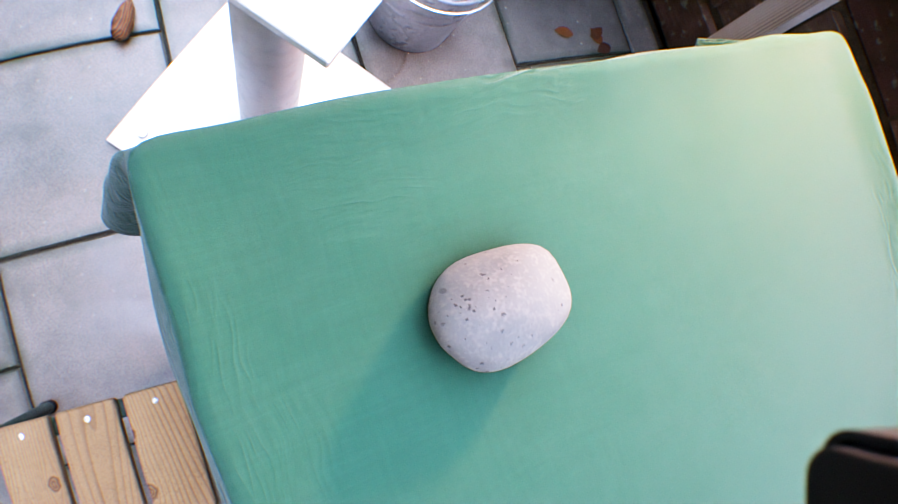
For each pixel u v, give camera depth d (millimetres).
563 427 393
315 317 338
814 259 530
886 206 593
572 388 401
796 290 512
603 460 402
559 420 393
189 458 545
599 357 414
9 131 877
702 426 443
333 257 347
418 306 365
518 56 1313
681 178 472
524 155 413
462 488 358
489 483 366
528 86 416
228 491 298
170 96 986
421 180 378
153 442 533
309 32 400
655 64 467
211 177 320
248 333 320
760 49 535
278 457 315
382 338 352
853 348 538
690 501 429
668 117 476
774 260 505
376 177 365
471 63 1259
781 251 511
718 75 505
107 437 519
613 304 425
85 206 916
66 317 880
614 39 1442
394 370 352
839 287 541
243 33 666
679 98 483
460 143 392
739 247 488
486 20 1293
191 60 1009
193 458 546
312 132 345
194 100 1002
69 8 940
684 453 432
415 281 366
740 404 463
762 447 467
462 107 391
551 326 353
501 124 407
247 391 314
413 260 368
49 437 500
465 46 1260
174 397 548
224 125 320
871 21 984
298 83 857
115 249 927
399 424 348
